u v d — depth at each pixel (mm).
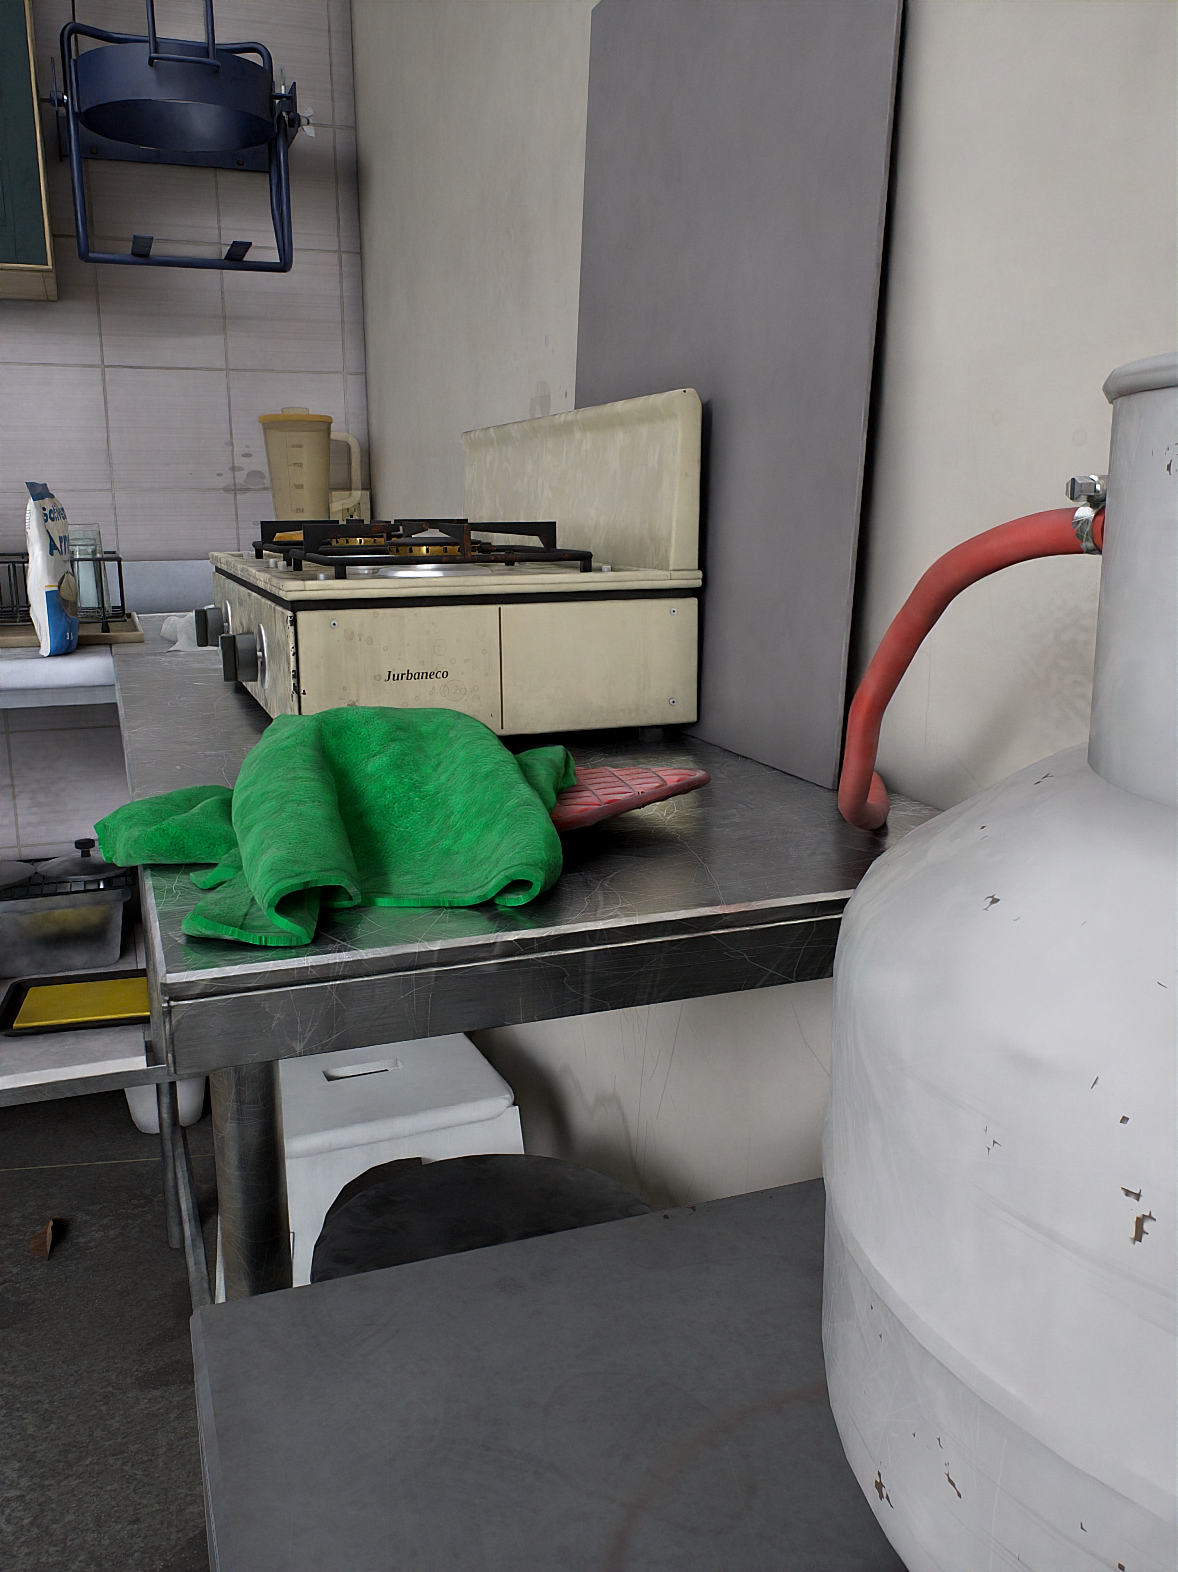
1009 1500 268
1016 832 317
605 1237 583
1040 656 752
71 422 2295
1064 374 715
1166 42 632
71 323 2265
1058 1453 253
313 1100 1464
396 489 2294
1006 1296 262
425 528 1171
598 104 1273
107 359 2296
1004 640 781
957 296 797
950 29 783
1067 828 303
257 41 2282
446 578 979
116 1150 2293
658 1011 1343
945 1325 280
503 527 1162
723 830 792
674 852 743
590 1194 1165
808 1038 1048
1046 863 296
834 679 890
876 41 826
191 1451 1562
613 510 1156
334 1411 473
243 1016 568
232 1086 599
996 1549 273
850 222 859
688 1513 424
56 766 2395
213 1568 542
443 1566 404
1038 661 754
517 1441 457
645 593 1046
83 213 1974
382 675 980
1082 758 351
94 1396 1660
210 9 1855
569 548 1263
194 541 2404
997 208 756
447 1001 600
